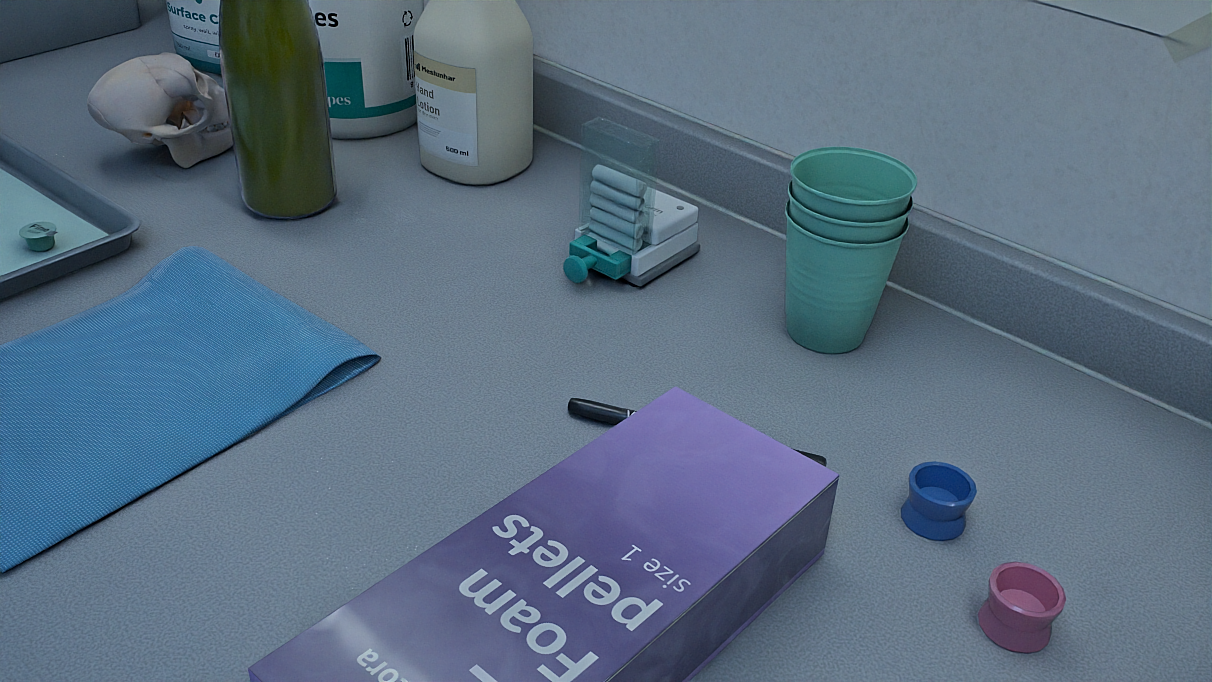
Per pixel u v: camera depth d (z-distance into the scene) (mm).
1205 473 579
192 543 506
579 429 586
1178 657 476
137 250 718
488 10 755
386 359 631
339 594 484
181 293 659
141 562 495
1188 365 607
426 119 801
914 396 624
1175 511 553
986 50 636
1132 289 629
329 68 833
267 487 539
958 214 691
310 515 524
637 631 410
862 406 614
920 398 622
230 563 497
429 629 406
